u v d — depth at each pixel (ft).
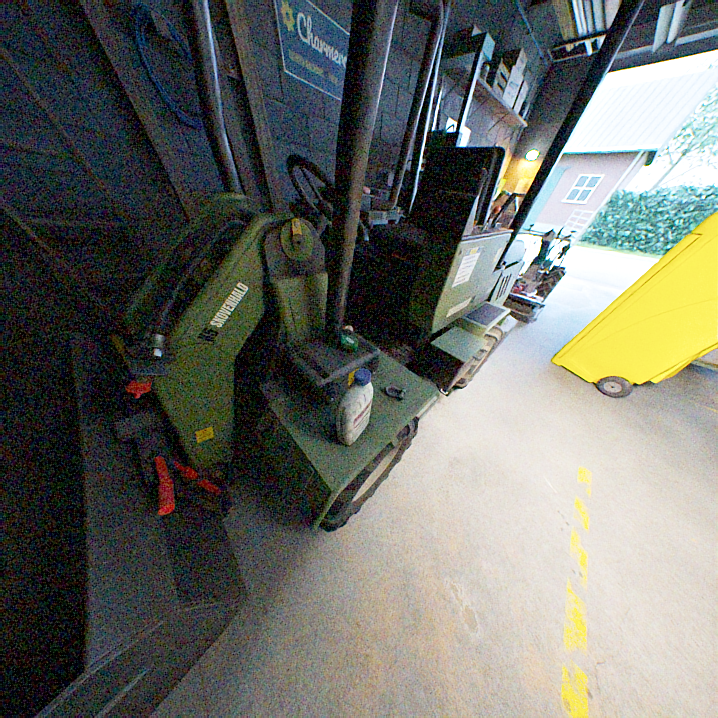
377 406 2.271
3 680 2.180
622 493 4.170
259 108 5.415
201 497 2.402
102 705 1.419
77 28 3.878
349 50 1.142
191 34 2.088
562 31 9.332
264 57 5.233
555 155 3.328
